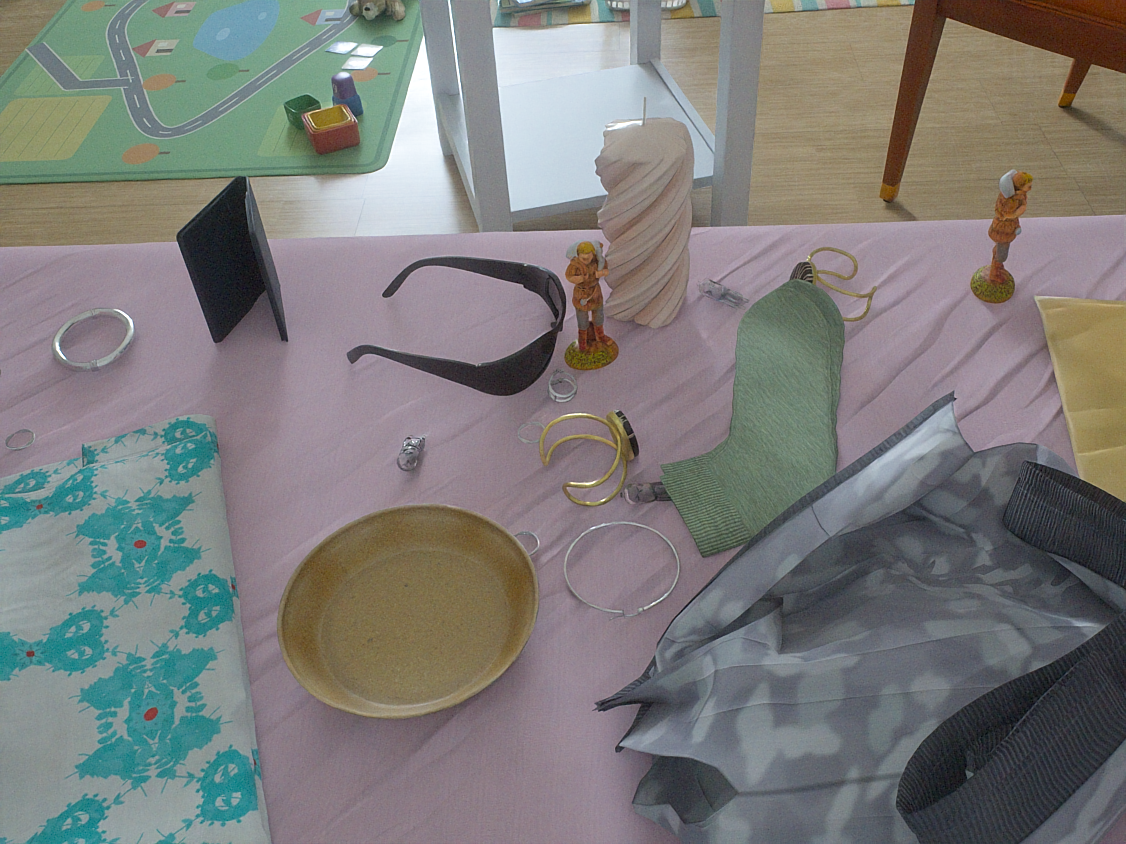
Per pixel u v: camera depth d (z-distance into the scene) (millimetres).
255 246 754
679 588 632
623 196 728
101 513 671
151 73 2420
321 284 868
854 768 492
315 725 578
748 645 535
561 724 572
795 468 686
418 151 2116
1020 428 709
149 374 799
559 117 1932
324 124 2159
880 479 592
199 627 608
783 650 550
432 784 550
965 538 630
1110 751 476
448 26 1928
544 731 569
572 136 1881
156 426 732
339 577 640
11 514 683
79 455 739
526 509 681
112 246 936
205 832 509
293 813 544
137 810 526
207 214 772
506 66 2360
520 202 1738
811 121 2118
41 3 2757
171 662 593
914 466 590
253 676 603
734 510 664
